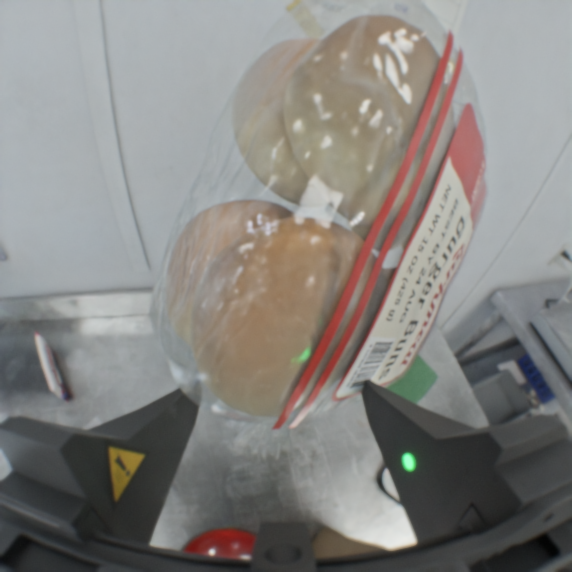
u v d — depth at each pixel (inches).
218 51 8.17
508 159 14.56
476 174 4.02
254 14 7.25
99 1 5.19
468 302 30.01
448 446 2.20
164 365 15.54
